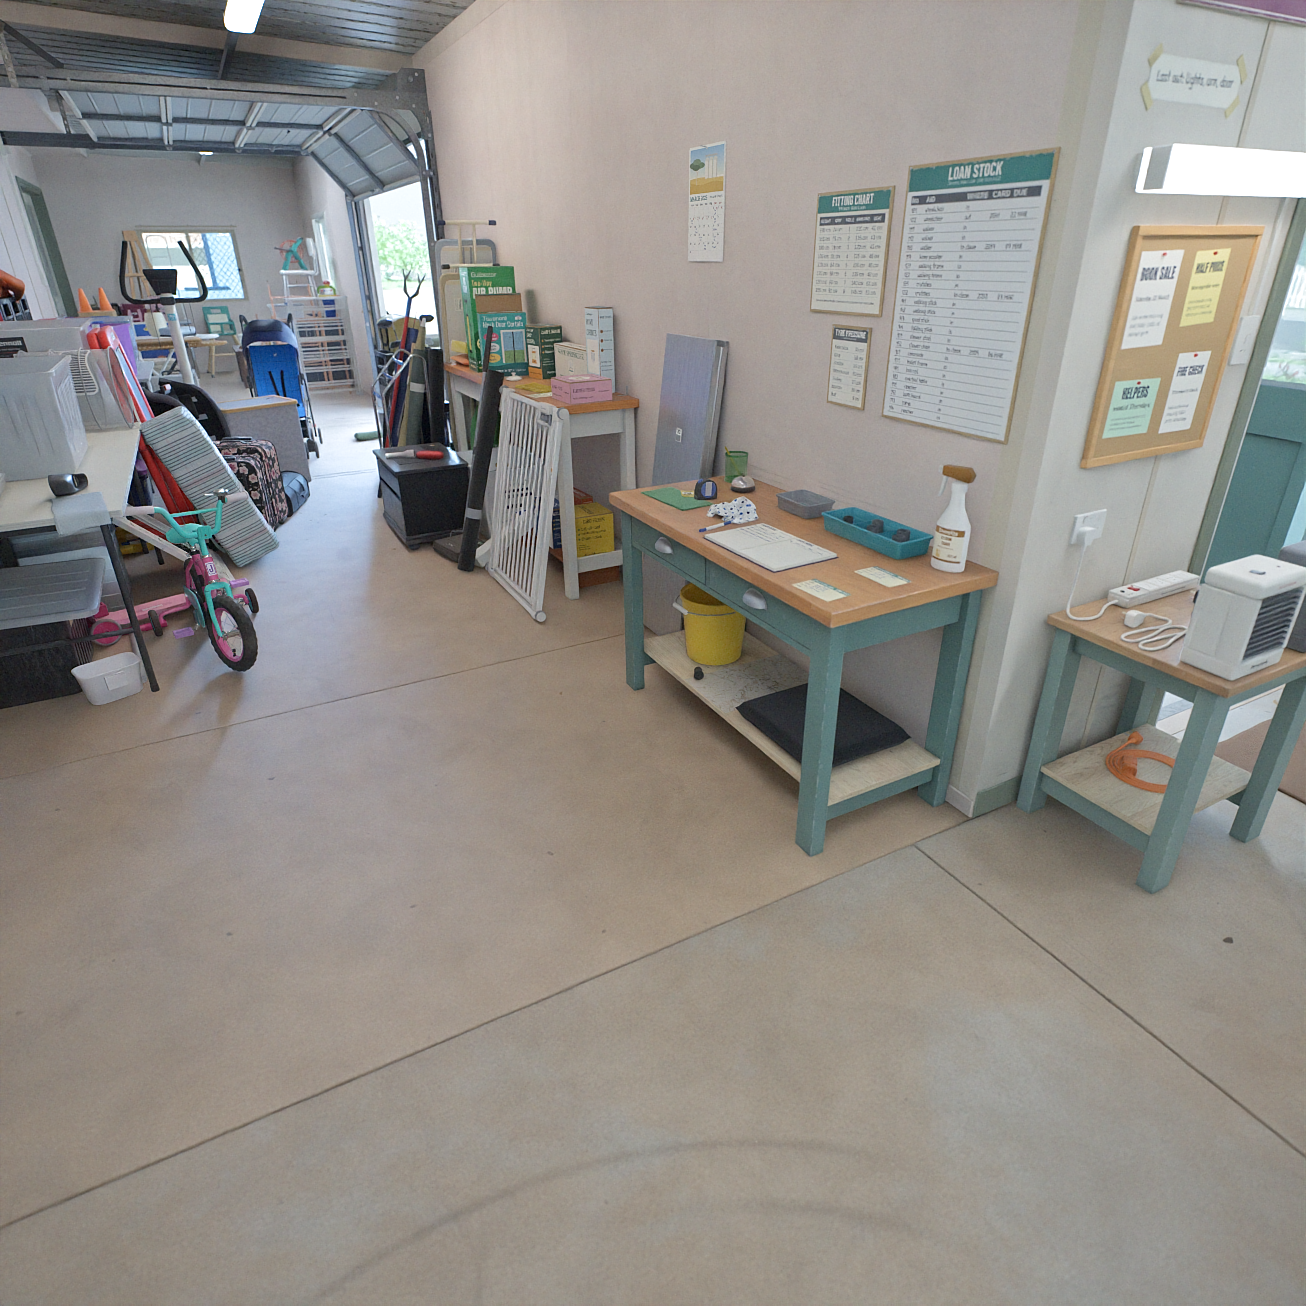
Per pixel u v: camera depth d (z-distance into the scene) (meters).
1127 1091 1.576
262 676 3.180
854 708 2.453
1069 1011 1.742
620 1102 1.568
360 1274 1.308
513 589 3.889
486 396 3.923
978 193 1.875
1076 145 1.660
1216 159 1.664
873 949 1.903
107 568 3.631
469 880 2.129
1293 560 1.862
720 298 2.884
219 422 5.342
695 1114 1.544
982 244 1.894
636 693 3.021
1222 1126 1.511
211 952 1.919
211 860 2.212
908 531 2.195
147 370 5.981
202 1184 1.438
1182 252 1.818
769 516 2.507
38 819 2.383
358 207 7.869
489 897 2.072
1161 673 1.928
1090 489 2.012
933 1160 1.461
